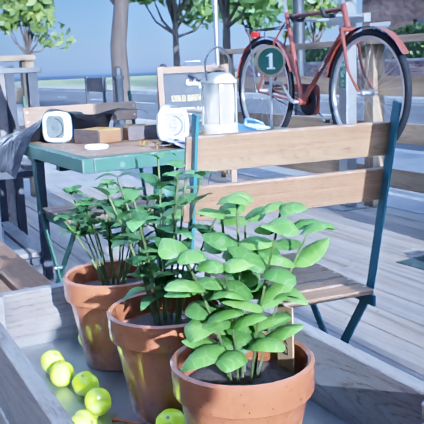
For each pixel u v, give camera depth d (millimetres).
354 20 4375
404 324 2574
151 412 794
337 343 799
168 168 1958
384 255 3487
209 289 621
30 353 1018
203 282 624
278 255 640
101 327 922
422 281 3060
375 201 4630
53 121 1864
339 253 3558
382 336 2469
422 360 2260
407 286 2999
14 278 1685
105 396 816
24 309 1037
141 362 774
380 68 4488
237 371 653
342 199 1400
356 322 1565
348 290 1475
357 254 3526
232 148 1268
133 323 832
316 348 824
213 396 610
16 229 3439
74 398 872
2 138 2058
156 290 812
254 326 650
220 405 610
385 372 722
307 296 1448
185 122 1781
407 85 3685
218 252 675
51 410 667
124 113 2660
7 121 3644
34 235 4218
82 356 1000
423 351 2329
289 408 620
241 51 5797
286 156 1316
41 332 1053
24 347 1041
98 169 1519
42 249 2959
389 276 3149
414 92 4226
